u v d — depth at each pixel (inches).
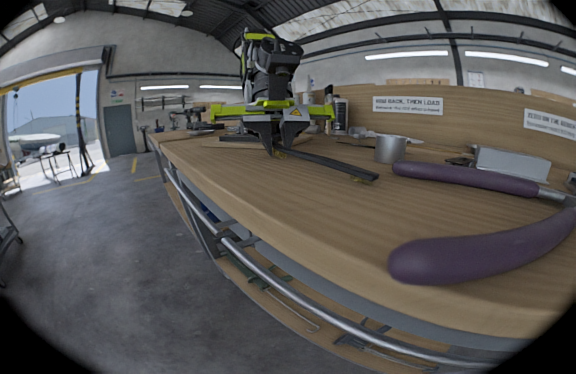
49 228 28.36
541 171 4.37
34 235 20.12
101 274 21.41
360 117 25.43
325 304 18.58
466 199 4.24
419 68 101.26
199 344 11.56
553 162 6.83
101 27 84.06
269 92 9.27
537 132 8.15
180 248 38.84
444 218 3.46
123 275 24.01
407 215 3.86
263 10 130.90
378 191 5.45
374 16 98.50
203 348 10.79
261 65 9.26
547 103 5.81
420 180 6.25
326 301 19.20
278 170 7.99
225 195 5.85
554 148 6.50
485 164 7.50
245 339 14.54
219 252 29.21
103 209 52.60
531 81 39.30
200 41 191.46
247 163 9.30
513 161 5.97
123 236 38.99
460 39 64.55
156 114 197.43
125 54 133.84
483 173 4.65
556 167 6.46
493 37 42.22
